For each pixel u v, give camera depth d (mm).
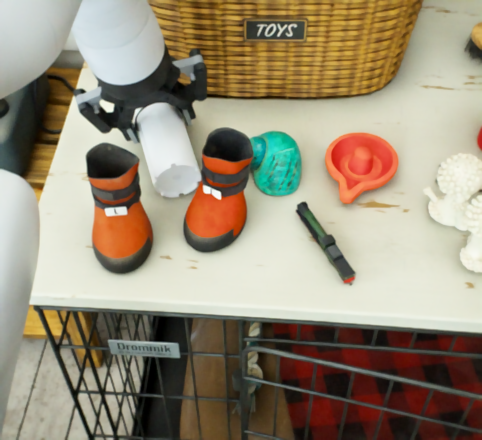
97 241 727
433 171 825
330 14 794
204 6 790
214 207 734
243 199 747
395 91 909
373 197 801
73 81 1256
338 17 799
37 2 420
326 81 875
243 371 790
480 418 1257
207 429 1223
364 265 744
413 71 932
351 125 872
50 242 763
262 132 865
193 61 743
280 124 874
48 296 724
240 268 742
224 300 717
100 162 726
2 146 1048
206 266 743
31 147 1128
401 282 731
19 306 321
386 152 823
